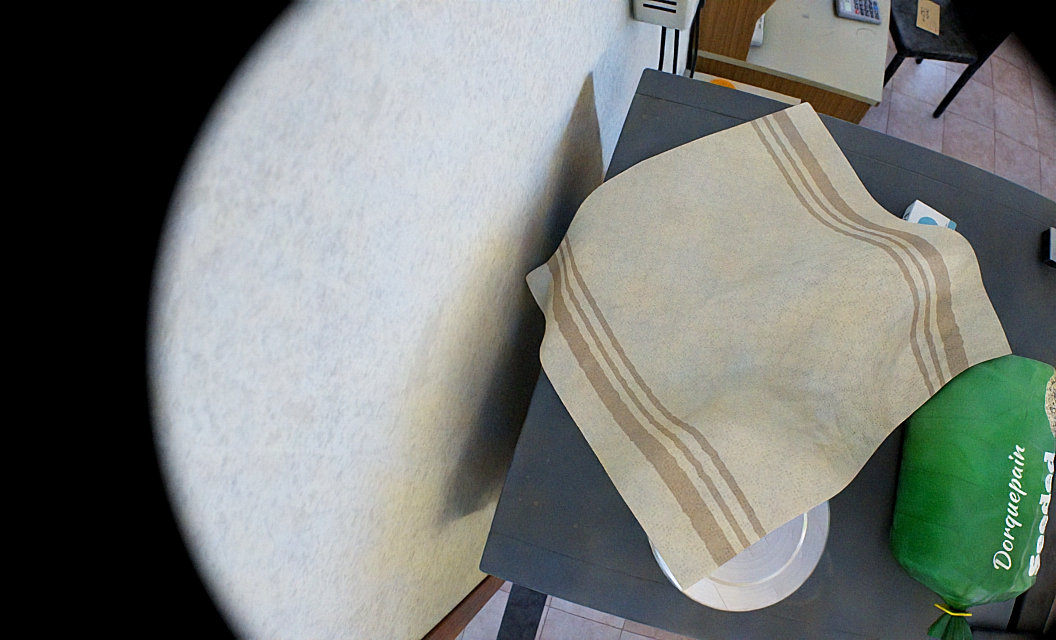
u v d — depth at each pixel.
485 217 0.345
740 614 0.374
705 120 0.453
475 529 0.543
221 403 0.156
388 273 0.247
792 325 0.378
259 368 0.172
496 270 0.396
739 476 0.315
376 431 0.277
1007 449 0.290
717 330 0.386
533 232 0.459
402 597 0.374
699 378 0.397
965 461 0.304
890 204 0.436
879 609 0.372
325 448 0.230
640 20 0.552
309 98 0.156
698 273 0.423
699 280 0.420
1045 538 0.380
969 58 1.548
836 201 0.431
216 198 0.130
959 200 0.437
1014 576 0.273
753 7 0.986
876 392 0.387
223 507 0.164
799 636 0.370
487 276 0.381
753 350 0.393
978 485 0.293
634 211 0.433
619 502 0.391
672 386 0.402
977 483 0.294
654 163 0.442
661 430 0.357
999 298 0.419
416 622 0.419
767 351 0.393
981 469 0.295
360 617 0.305
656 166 0.442
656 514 0.313
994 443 0.293
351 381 0.239
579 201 0.593
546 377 0.410
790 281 0.371
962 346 0.335
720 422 0.330
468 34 0.245
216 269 0.140
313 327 0.200
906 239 0.349
